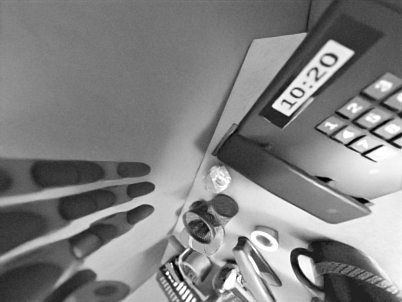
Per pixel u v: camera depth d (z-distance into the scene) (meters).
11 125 0.074
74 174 0.066
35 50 0.064
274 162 0.089
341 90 0.081
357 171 0.102
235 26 0.131
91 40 0.074
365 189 0.107
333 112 0.088
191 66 0.126
